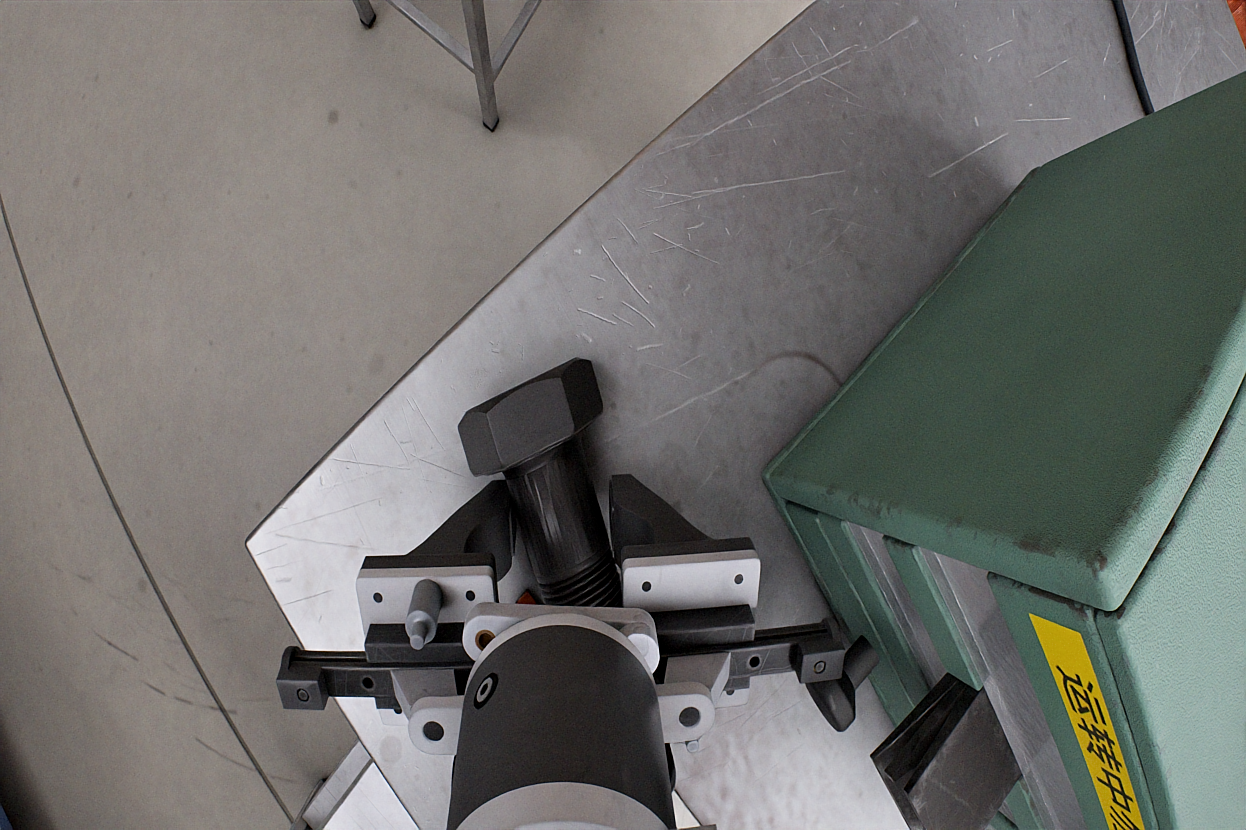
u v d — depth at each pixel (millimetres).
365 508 269
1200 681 103
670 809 141
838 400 275
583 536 245
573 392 239
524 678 151
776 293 298
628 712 150
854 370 303
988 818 174
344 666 183
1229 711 105
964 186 315
